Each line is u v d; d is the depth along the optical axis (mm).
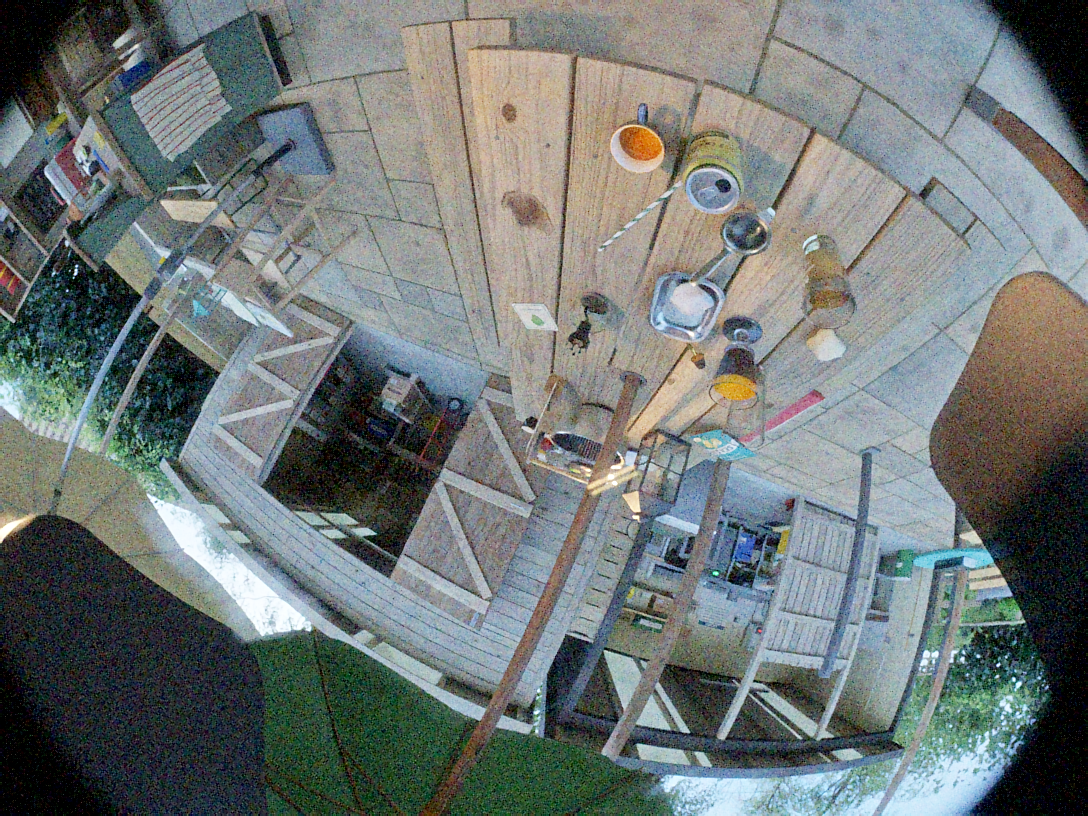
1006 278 446
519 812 705
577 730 2107
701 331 618
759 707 2931
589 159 424
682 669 4154
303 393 3147
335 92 1072
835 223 321
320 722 787
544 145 428
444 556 2506
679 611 1432
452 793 461
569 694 2151
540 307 786
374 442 6139
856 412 1524
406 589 2496
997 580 720
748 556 4251
